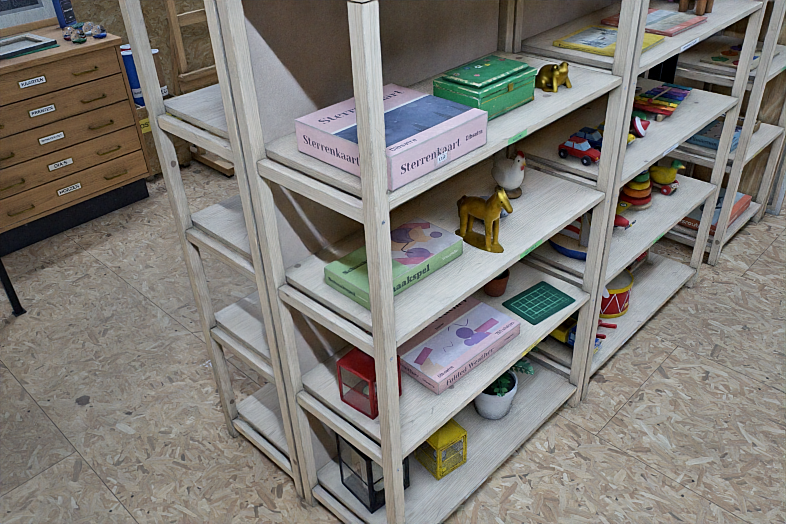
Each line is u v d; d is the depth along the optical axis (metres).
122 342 2.701
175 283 3.027
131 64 3.682
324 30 1.438
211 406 2.388
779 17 2.377
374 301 1.302
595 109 2.345
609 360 2.496
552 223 1.730
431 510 1.882
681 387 2.367
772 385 2.357
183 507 2.044
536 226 1.721
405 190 1.229
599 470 2.091
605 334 2.464
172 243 3.312
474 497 2.029
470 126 1.315
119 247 3.302
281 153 1.385
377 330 1.340
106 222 3.513
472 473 1.980
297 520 1.990
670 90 2.389
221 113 1.584
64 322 2.825
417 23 1.632
